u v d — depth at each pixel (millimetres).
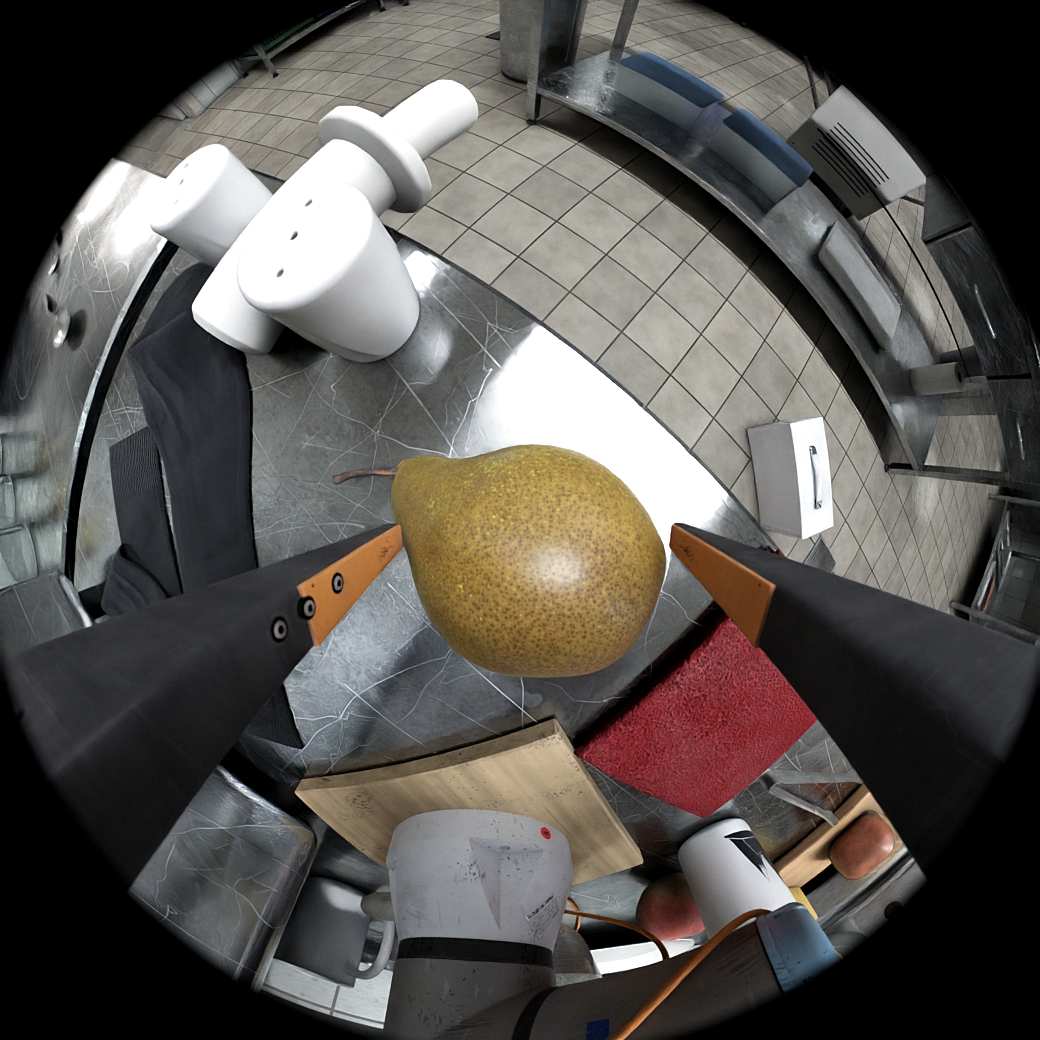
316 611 60
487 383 143
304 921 142
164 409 132
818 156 614
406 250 131
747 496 1029
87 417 132
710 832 190
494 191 837
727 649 156
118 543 146
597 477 93
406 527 108
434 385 143
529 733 165
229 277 86
